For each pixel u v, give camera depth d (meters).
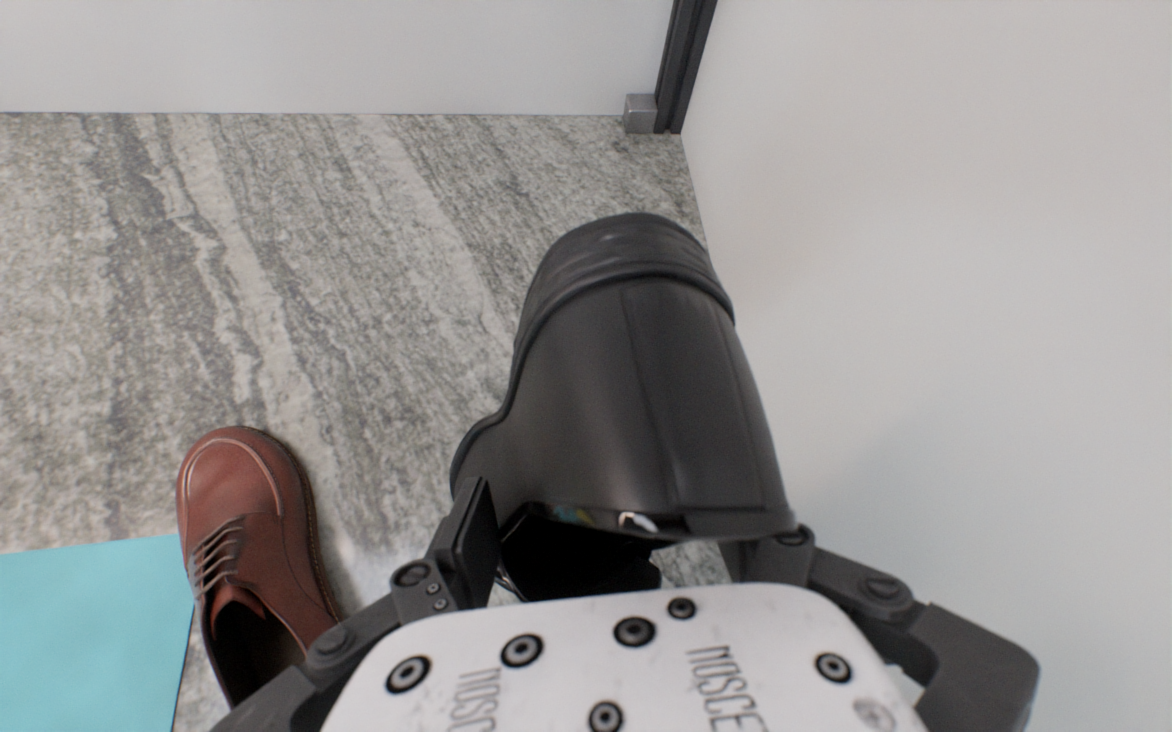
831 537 0.376
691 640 0.086
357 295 0.543
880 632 0.106
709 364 0.106
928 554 0.281
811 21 0.368
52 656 0.382
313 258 0.559
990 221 0.233
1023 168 0.216
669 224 0.140
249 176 0.603
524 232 0.598
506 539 0.170
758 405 0.112
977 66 0.235
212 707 0.377
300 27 0.561
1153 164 0.171
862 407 0.332
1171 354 0.169
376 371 0.506
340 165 0.622
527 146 0.661
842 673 0.077
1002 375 0.231
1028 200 0.215
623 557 0.241
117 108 0.626
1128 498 0.183
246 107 0.641
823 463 0.382
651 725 0.071
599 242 0.132
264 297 0.533
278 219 0.579
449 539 0.134
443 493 0.459
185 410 0.474
